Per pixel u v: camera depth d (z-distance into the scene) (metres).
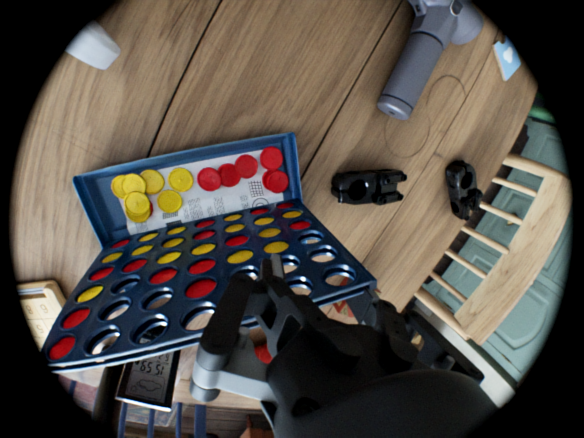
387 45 0.293
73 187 0.256
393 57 0.301
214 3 0.228
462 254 1.514
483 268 1.372
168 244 0.260
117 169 0.254
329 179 0.345
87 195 0.250
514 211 1.320
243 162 0.294
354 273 0.178
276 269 0.155
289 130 0.303
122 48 0.220
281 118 0.295
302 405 0.071
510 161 0.482
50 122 0.223
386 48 0.294
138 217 0.283
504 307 0.423
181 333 0.145
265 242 0.230
